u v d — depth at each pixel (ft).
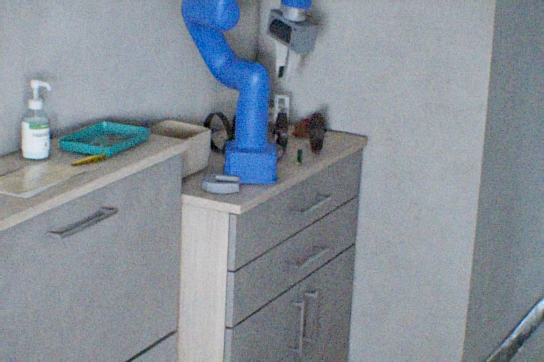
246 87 11.041
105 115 10.973
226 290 10.812
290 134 12.689
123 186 9.721
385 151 12.897
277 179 11.270
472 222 12.672
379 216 13.082
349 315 13.197
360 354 13.525
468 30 12.253
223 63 11.249
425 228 12.899
